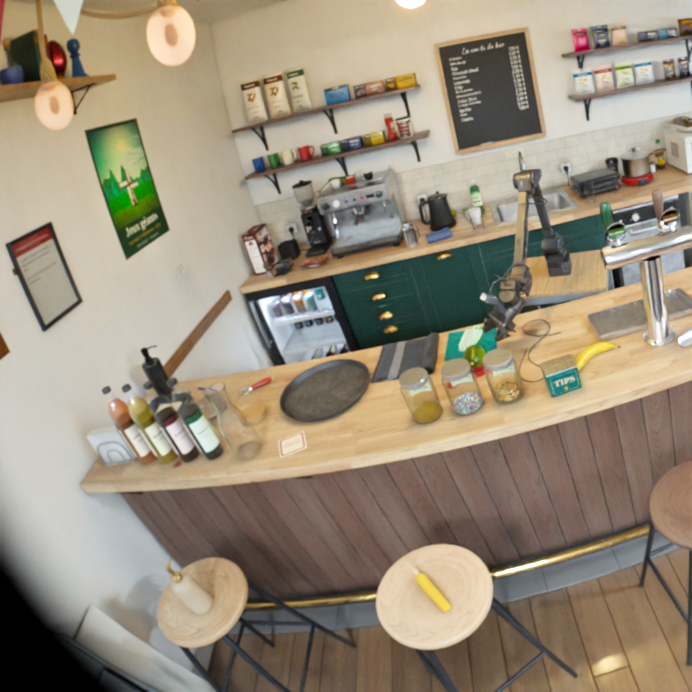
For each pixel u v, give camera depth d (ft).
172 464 3.553
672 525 3.746
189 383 4.994
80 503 2.915
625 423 5.064
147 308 5.355
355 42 9.908
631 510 5.461
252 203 9.872
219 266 7.798
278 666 3.590
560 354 5.236
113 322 4.541
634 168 10.987
